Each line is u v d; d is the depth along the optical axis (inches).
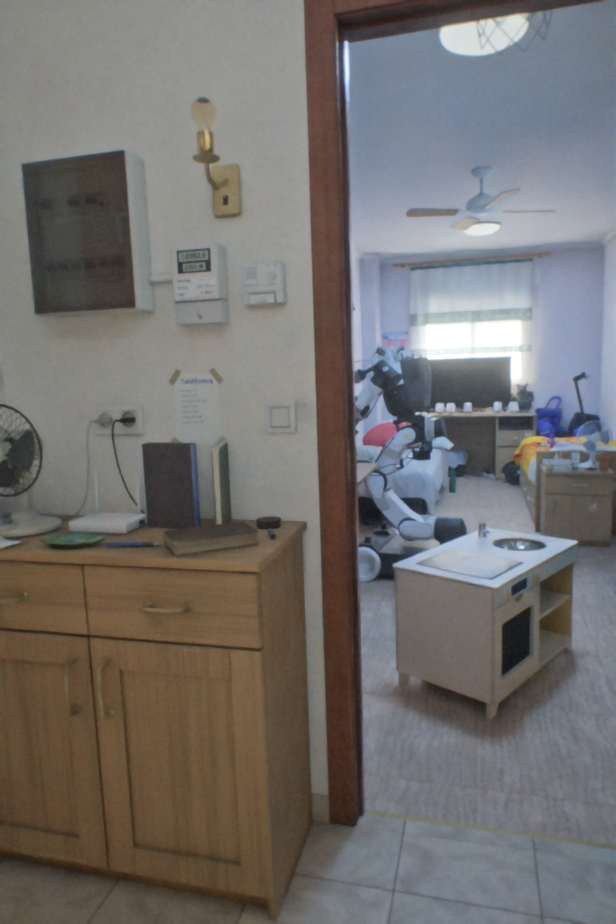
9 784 61.99
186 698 55.57
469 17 58.32
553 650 103.66
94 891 61.19
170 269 65.13
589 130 143.58
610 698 93.48
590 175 177.55
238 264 63.27
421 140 146.34
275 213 61.63
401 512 153.09
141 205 63.49
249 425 65.41
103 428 69.23
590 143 152.00
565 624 109.20
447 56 107.60
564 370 284.39
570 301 279.75
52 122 66.05
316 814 69.64
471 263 284.40
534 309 283.87
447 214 170.75
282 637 58.54
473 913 57.30
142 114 63.52
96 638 56.65
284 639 59.15
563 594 108.64
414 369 145.19
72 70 64.69
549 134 145.23
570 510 171.05
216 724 55.18
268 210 61.75
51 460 71.94
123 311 64.64
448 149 152.89
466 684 90.70
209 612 53.43
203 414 66.45
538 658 97.86
